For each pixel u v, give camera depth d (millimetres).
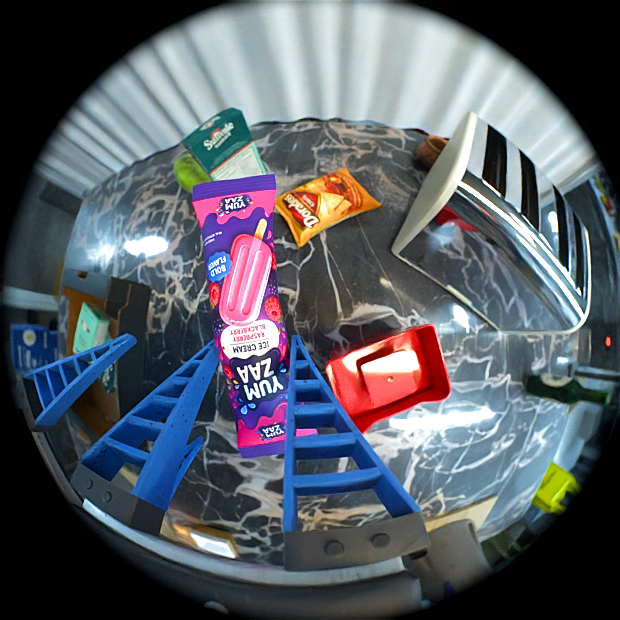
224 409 321
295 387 88
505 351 308
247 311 106
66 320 358
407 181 345
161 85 178
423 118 323
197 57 145
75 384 57
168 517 293
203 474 308
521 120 189
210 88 239
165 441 53
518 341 308
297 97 304
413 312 323
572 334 295
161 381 329
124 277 353
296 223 291
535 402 290
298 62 211
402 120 333
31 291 737
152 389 328
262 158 361
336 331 326
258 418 109
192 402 80
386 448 304
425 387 223
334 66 220
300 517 293
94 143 233
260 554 278
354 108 325
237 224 104
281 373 112
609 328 319
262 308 109
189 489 304
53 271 1064
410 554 141
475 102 212
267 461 309
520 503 247
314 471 305
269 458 310
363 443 59
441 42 103
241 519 294
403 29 100
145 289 324
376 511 289
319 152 357
